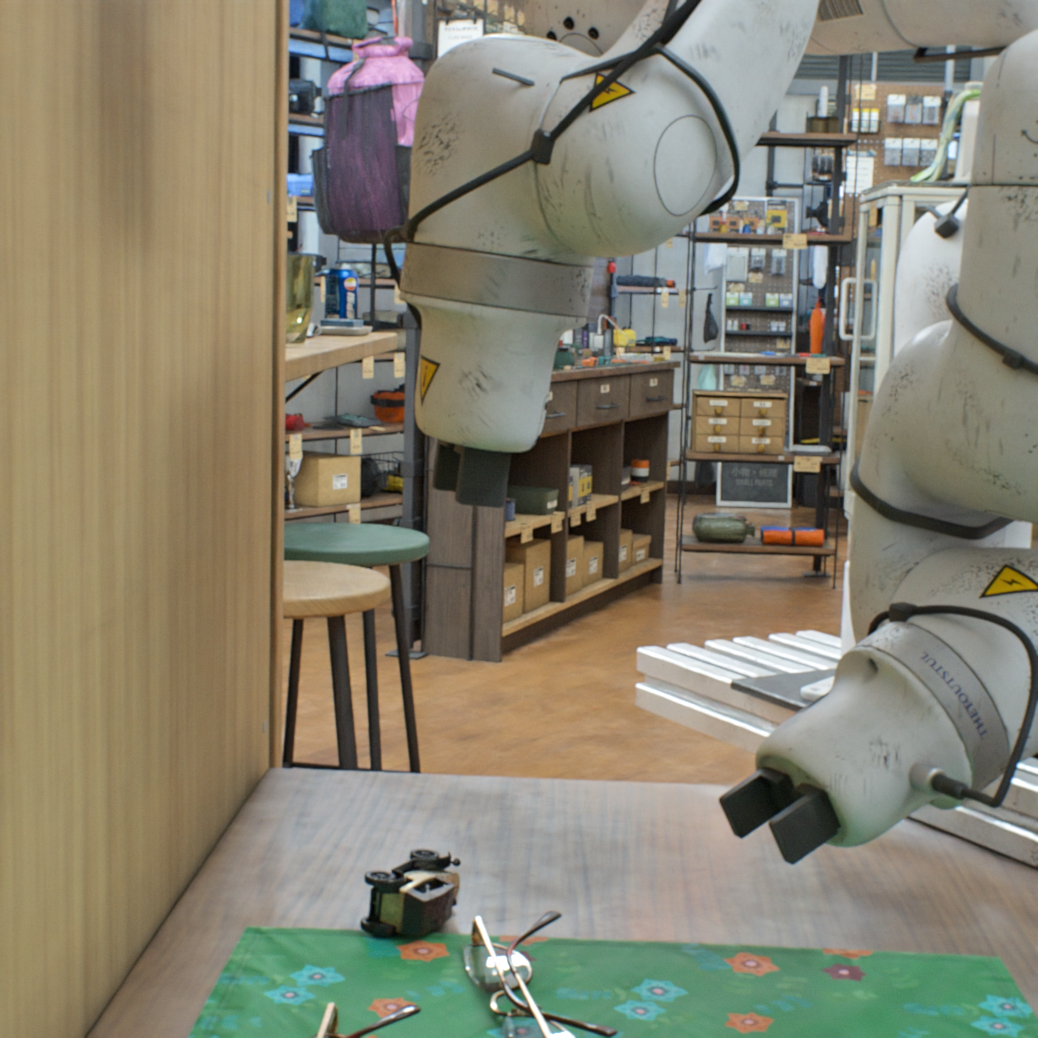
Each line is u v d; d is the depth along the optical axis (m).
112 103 0.627
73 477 0.595
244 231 0.873
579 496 5.149
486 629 4.611
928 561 0.741
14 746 0.542
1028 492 0.678
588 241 0.642
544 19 0.708
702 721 1.058
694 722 1.066
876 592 0.748
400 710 4.066
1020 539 0.935
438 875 0.733
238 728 0.901
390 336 3.159
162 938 0.709
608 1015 0.644
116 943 0.672
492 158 0.645
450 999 0.655
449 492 4.608
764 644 1.141
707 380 7.991
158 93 0.693
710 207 0.670
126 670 0.673
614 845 0.844
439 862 0.743
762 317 8.179
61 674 0.589
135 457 0.676
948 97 7.109
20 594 0.543
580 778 3.542
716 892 0.782
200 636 0.803
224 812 0.872
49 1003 0.587
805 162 8.250
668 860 0.824
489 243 0.654
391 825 0.865
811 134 5.732
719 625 5.216
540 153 0.625
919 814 0.894
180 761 0.771
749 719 1.028
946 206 0.936
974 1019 0.650
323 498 6.039
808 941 0.726
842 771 0.658
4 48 0.511
